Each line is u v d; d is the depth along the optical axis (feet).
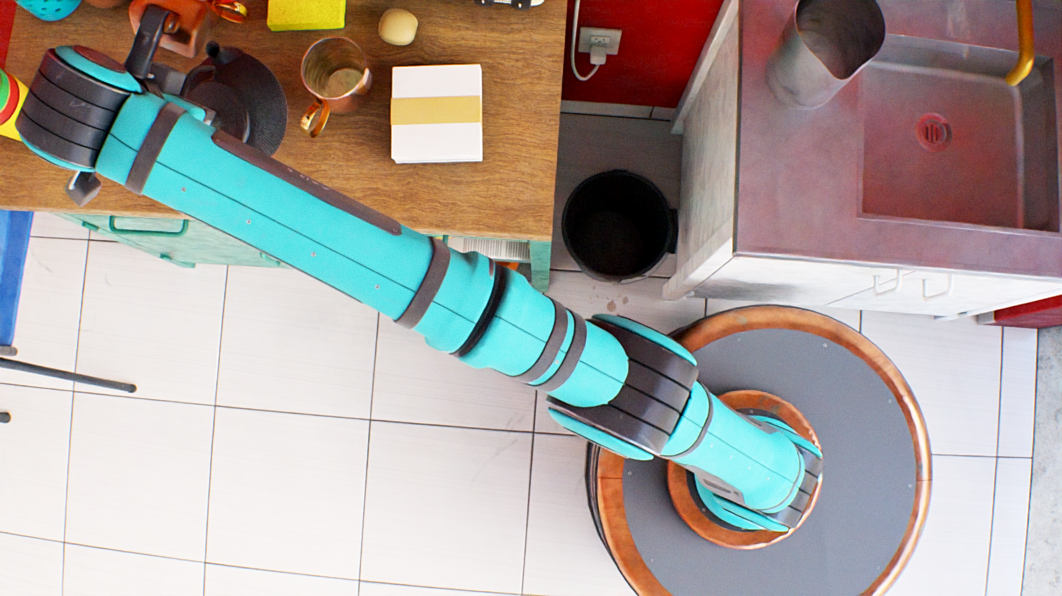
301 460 6.982
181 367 7.065
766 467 4.021
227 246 5.772
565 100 6.923
